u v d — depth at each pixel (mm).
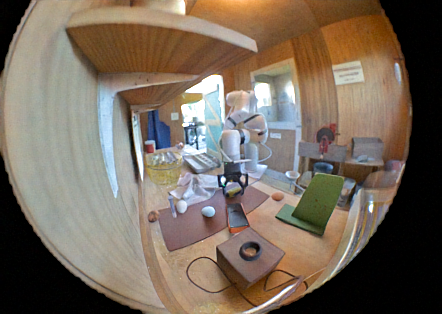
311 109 1259
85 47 75
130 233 137
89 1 58
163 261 163
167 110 1856
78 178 65
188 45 119
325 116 1090
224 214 356
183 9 178
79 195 56
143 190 464
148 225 280
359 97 667
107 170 142
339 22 649
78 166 70
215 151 2847
